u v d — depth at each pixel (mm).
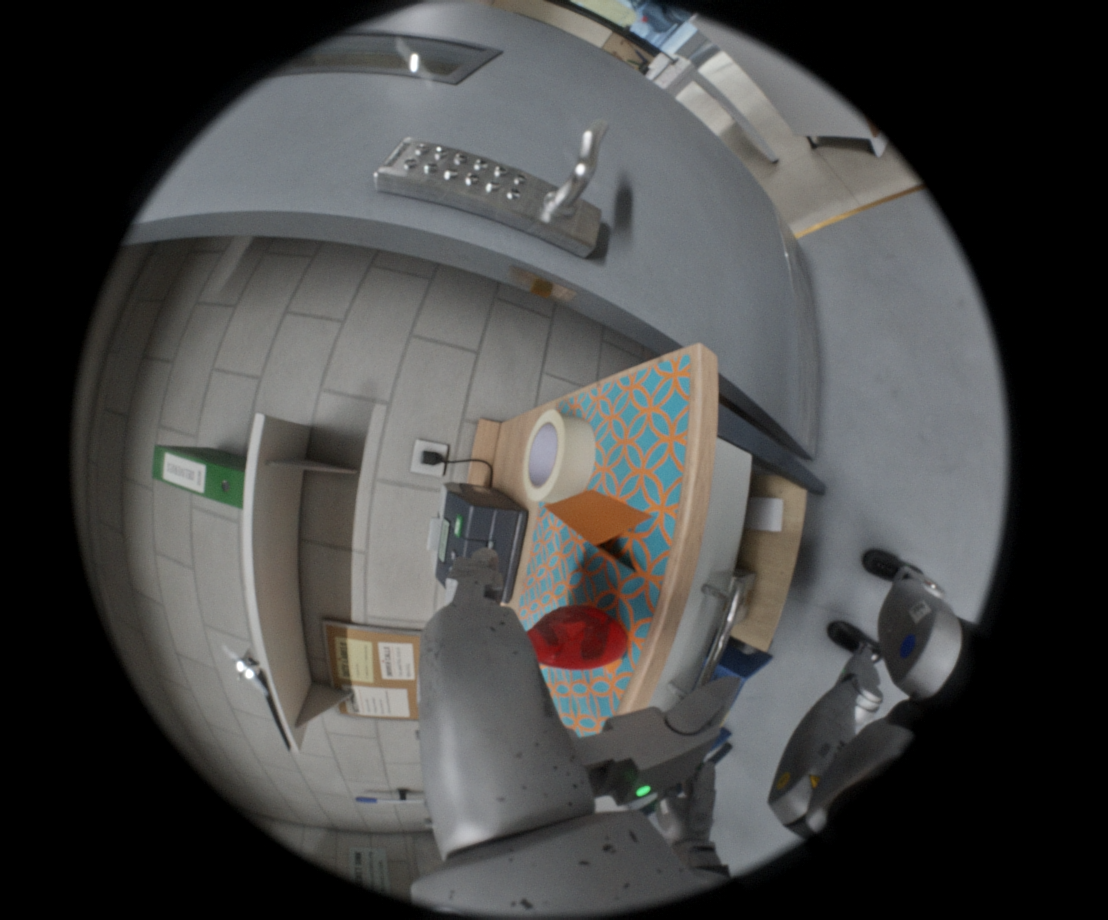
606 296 229
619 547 215
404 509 622
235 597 390
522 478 471
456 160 135
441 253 192
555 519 329
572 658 147
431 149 126
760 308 367
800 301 497
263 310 436
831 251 464
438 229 163
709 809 106
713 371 177
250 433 444
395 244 176
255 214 95
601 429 275
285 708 279
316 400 526
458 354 678
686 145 276
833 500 516
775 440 742
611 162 216
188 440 344
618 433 248
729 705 62
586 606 224
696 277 282
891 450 356
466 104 137
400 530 616
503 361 730
